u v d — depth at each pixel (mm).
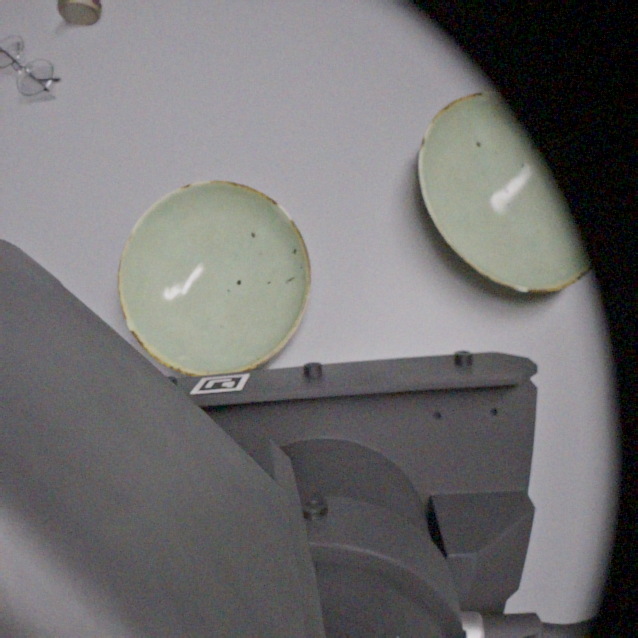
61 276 530
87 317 55
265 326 395
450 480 100
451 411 94
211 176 429
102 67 475
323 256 382
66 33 494
